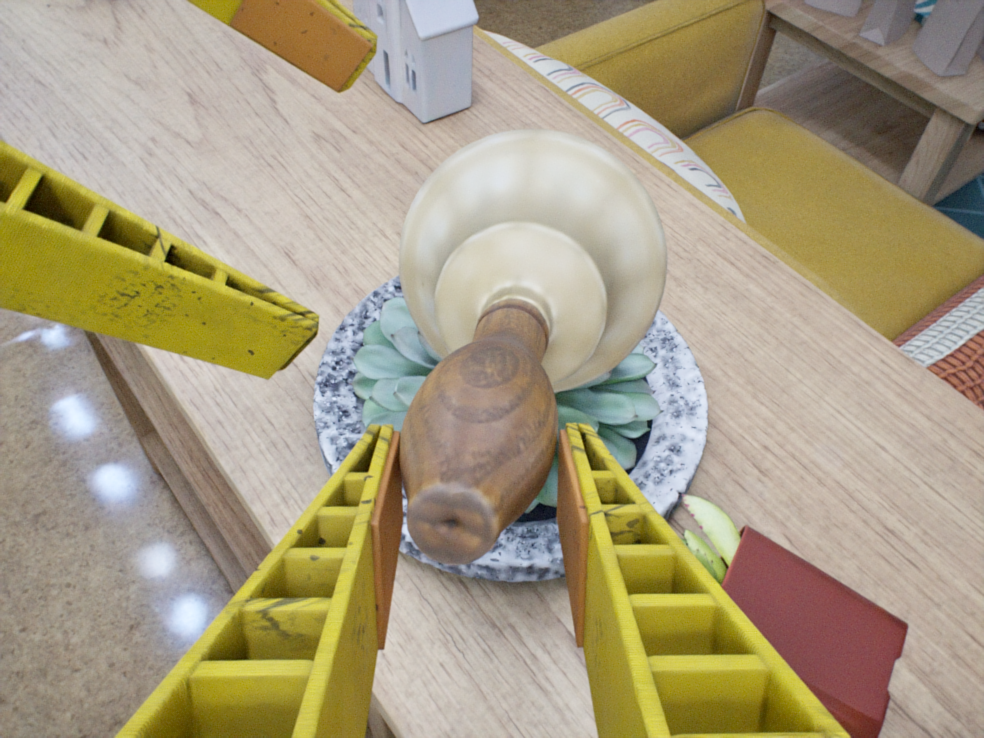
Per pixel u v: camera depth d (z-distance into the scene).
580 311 0.208
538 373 0.145
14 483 1.414
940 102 1.496
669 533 0.106
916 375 0.434
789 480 0.391
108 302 0.145
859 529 0.376
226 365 0.164
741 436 0.405
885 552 0.370
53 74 0.567
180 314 0.150
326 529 0.112
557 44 1.189
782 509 0.381
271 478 0.380
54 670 1.226
